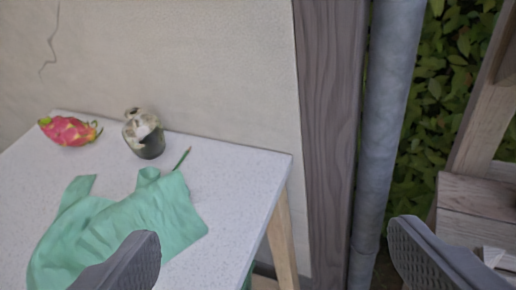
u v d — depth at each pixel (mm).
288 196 859
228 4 547
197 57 651
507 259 443
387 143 644
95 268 125
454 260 113
